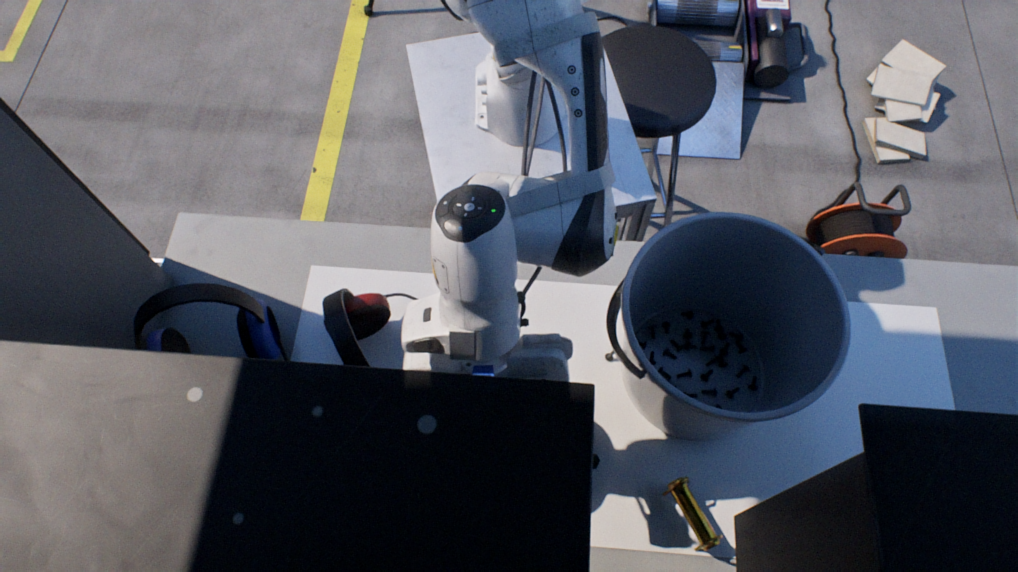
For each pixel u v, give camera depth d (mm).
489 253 680
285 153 2501
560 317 1141
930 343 1114
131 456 450
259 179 2456
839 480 482
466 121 1364
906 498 433
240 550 426
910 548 421
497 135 1340
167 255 1199
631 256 1187
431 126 1360
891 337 1119
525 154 823
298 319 1147
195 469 446
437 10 2778
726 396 1077
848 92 2584
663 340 1117
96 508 437
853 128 2516
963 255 2298
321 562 422
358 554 424
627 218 1362
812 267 918
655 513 1012
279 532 430
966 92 2577
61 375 473
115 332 1026
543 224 739
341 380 470
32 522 434
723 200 2397
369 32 2735
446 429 455
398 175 2456
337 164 2478
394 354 1118
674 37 1756
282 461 448
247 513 435
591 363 1107
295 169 2472
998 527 426
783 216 2368
